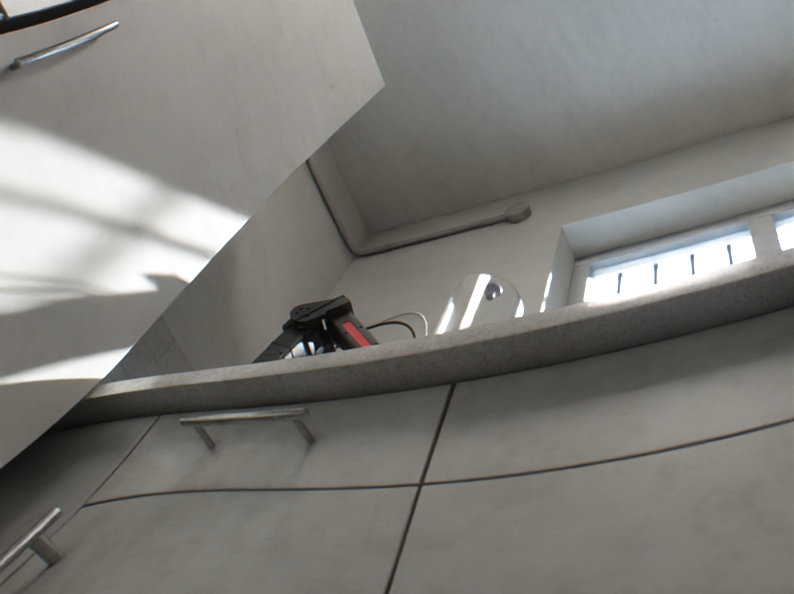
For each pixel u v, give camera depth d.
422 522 0.484
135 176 0.863
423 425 0.608
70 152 0.739
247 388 0.686
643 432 0.534
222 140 1.115
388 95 2.502
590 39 2.438
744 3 2.398
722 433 0.508
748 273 0.632
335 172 2.552
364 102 1.713
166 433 0.666
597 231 2.278
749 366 0.573
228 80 1.174
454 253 2.306
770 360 0.572
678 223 2.268
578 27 2.425
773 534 0.402
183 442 0.643
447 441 0.579
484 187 2.616
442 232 2.444
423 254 2.366
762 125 2.533
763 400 0.529
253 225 1.959
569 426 0.563
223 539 0.488
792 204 2.208
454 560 0.439
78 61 0.785
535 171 2.594
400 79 2.483
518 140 2.556
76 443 0.690
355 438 0.607
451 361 0.660
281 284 2.009
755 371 0.565
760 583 0.367
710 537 0.415
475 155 2.575
